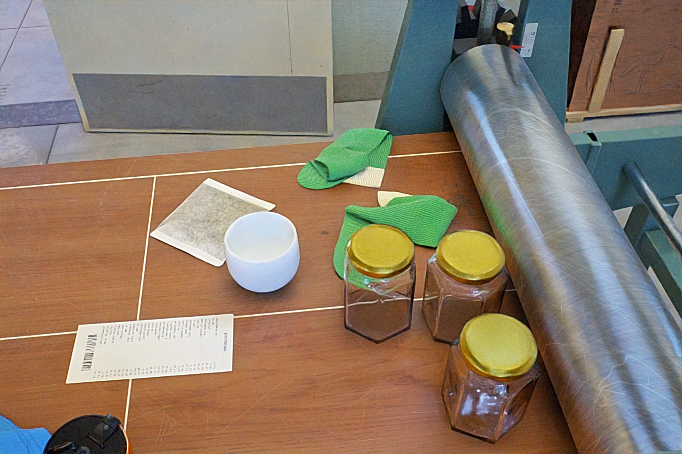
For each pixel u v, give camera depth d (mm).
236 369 667
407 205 788
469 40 894
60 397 645
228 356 677
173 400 642
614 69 2251
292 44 2071
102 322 709
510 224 676
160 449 607
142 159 902
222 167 889
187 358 675
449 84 862
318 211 827
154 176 877
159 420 627
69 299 732
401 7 2234
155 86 2202
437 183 862
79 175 880
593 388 529
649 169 1069
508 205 687
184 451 605
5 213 830
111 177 876
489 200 725
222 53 2105
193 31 2054
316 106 2232
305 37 2052
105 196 850
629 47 2198
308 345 686
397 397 643
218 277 752
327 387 651
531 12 845
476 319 575
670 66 2268
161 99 2238
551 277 606
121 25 2049
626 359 524
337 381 656
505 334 564
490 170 731
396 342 688
